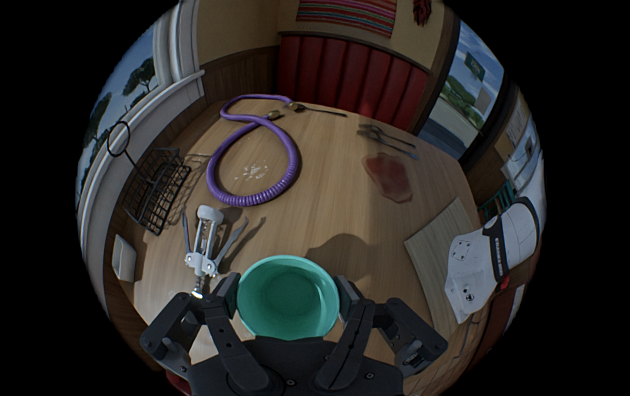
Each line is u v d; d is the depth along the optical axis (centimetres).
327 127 35.7
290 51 60.5
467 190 32.6
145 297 9.6
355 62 60.9
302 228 22.1
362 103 82.2
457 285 15.1
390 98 73.4
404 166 31.8
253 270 10.0
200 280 14.6
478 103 47.1
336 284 10.7
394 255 20.8
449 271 17.7
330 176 27.5
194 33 11.5
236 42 33.4
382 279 18.8
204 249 16.7
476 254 12.7
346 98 81.9
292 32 48.5
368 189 26.9
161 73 14.7
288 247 20.4
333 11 34.4
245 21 26.1
